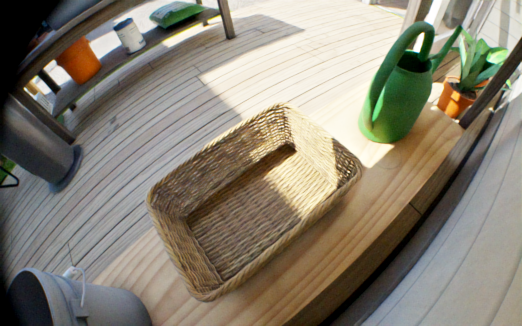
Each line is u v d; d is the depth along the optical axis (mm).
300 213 440
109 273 378
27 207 652
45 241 582
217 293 261
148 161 744
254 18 1312
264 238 419
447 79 756
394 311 322
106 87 1034
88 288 243
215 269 386
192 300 368
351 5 1474
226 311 362
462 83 691
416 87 373
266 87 906
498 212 260
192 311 358
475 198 402
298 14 1334
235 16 1359
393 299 372
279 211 439
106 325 222
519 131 384
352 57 1029
